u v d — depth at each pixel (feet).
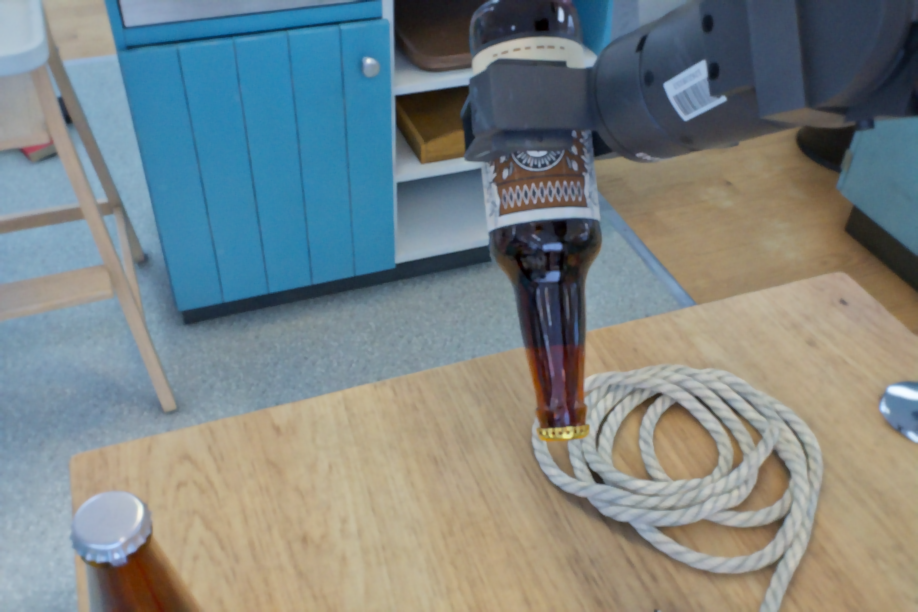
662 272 6.763
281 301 6.336
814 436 2.265
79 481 2.125
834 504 2.142
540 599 1.926
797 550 2.001
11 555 4.755
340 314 6.297
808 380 2.460
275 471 2.165
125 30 4.665
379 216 5.893
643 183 7.709
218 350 5.983
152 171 5.131
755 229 7.239
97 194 7.328
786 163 8.031
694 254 6.958
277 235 5.702
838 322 2.648
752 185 7.737
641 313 6.405
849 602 1.944
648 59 1.151
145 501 2.088
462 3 6.297
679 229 7.207
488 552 2.011
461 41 5.823
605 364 2.483
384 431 2.272
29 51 3.529
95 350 5.948
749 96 1.031
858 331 2.621
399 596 1.921
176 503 2.086
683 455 2.243
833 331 2.617
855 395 2.421
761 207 7.483
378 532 2.042
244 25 4.868
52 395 5.631
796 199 7.591
